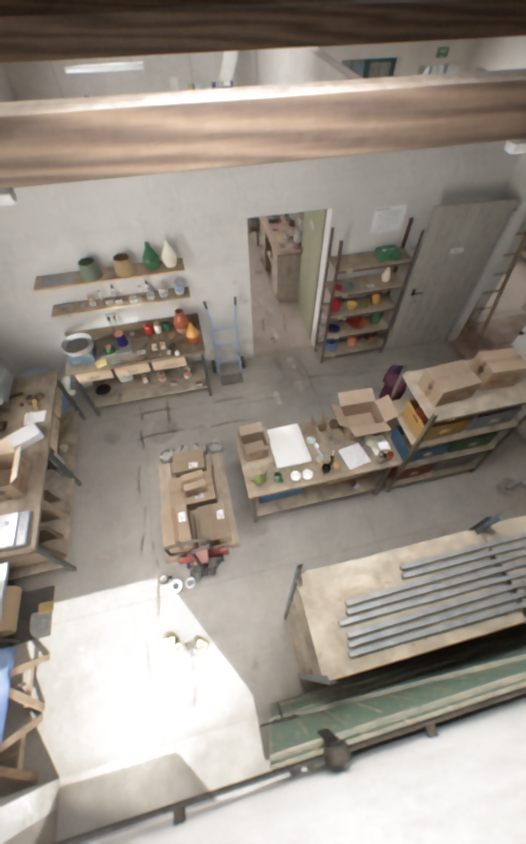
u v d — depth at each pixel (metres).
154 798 2.833
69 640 3.448
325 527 4.084
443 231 4.234
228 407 5.072
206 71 7.015
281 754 1.173
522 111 1.632
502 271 5.362
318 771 1.114
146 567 3.833
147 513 4.177
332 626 1.942
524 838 0.523
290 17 2.747
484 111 1.596
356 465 3.599
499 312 6.282
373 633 1.923
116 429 4.855
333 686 3.042
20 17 2.448
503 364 3.182
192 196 3.578
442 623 1.950
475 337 5.912
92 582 3.747
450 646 3.423
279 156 1.549
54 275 3.848
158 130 1.383
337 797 0.871
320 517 4.151
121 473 4.474
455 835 0.579
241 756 2.974
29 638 3.433
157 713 3.135
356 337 5.434
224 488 4.203
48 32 2.529
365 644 1.894
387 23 2.901
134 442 4.736
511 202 4.096
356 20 2.845
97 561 3.868
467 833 0.575
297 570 1.931
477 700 1.222
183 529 3.473
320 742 1.190
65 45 2.595
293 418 4.963
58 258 3.748
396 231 4.418
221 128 1.424
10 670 2.695
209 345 5.175
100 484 4.388
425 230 4.502
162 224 3.721
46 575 3.786
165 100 1.346
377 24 2.892
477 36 3.100
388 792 0.814
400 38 2.993
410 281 4.735
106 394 4.920
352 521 4.124
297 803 0.907
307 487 4.149
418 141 1.631
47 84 6.654
